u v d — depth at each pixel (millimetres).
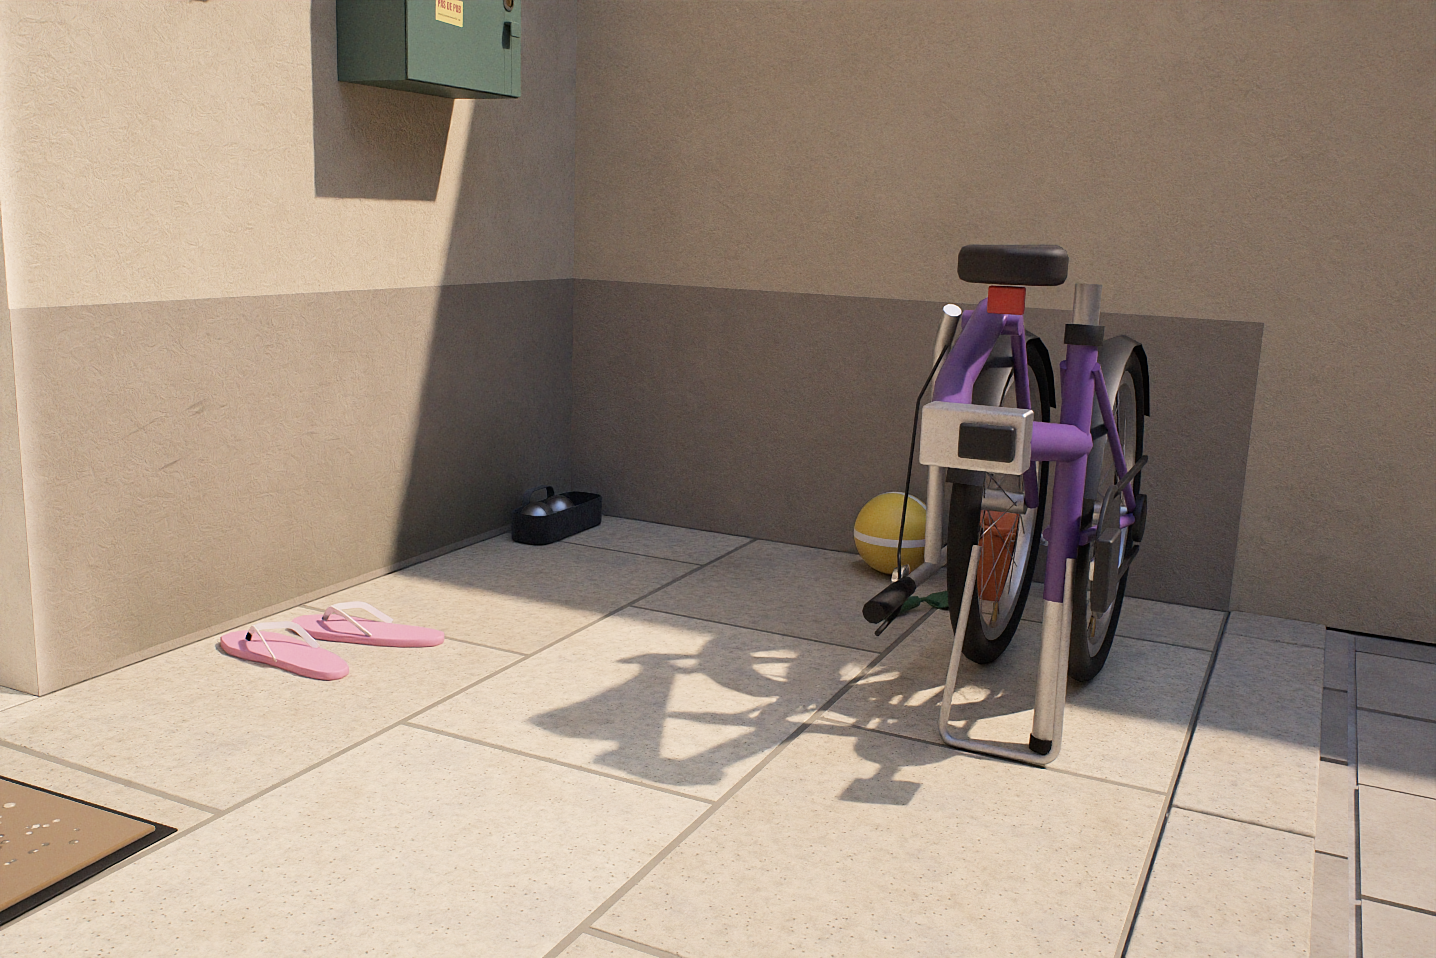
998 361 1797
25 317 1626
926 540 1896
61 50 1627
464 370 2466
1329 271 2126
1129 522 1809
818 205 2502
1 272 1600
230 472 1965
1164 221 2226
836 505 2591
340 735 1621
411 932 1190
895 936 1212
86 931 1172
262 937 1173
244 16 1884
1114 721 1760
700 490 2725
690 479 2731
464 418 2484
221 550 1967
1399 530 2144
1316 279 2136
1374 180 2074
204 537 1934
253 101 1919
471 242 2439
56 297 1663
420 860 1321
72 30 1638
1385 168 2065
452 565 2401
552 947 1175
